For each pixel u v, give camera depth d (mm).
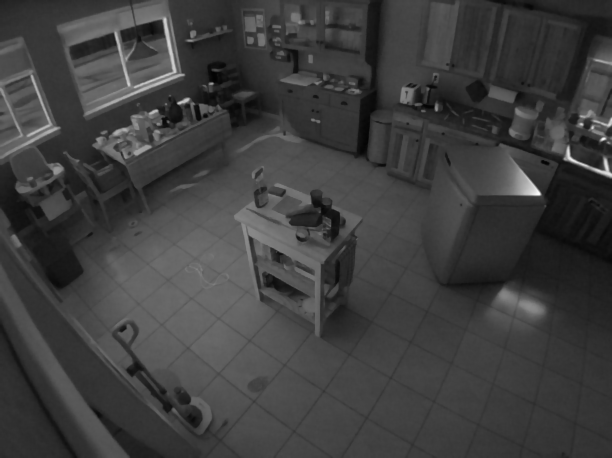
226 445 1888
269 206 2230
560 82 2560
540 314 2508
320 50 3901
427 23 3012
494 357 2265
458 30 2874
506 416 1924
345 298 2632
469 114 3348
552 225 3054
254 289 2835
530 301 2616
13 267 664
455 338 2413
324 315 2440
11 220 3222
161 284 2883
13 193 3151
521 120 3251
